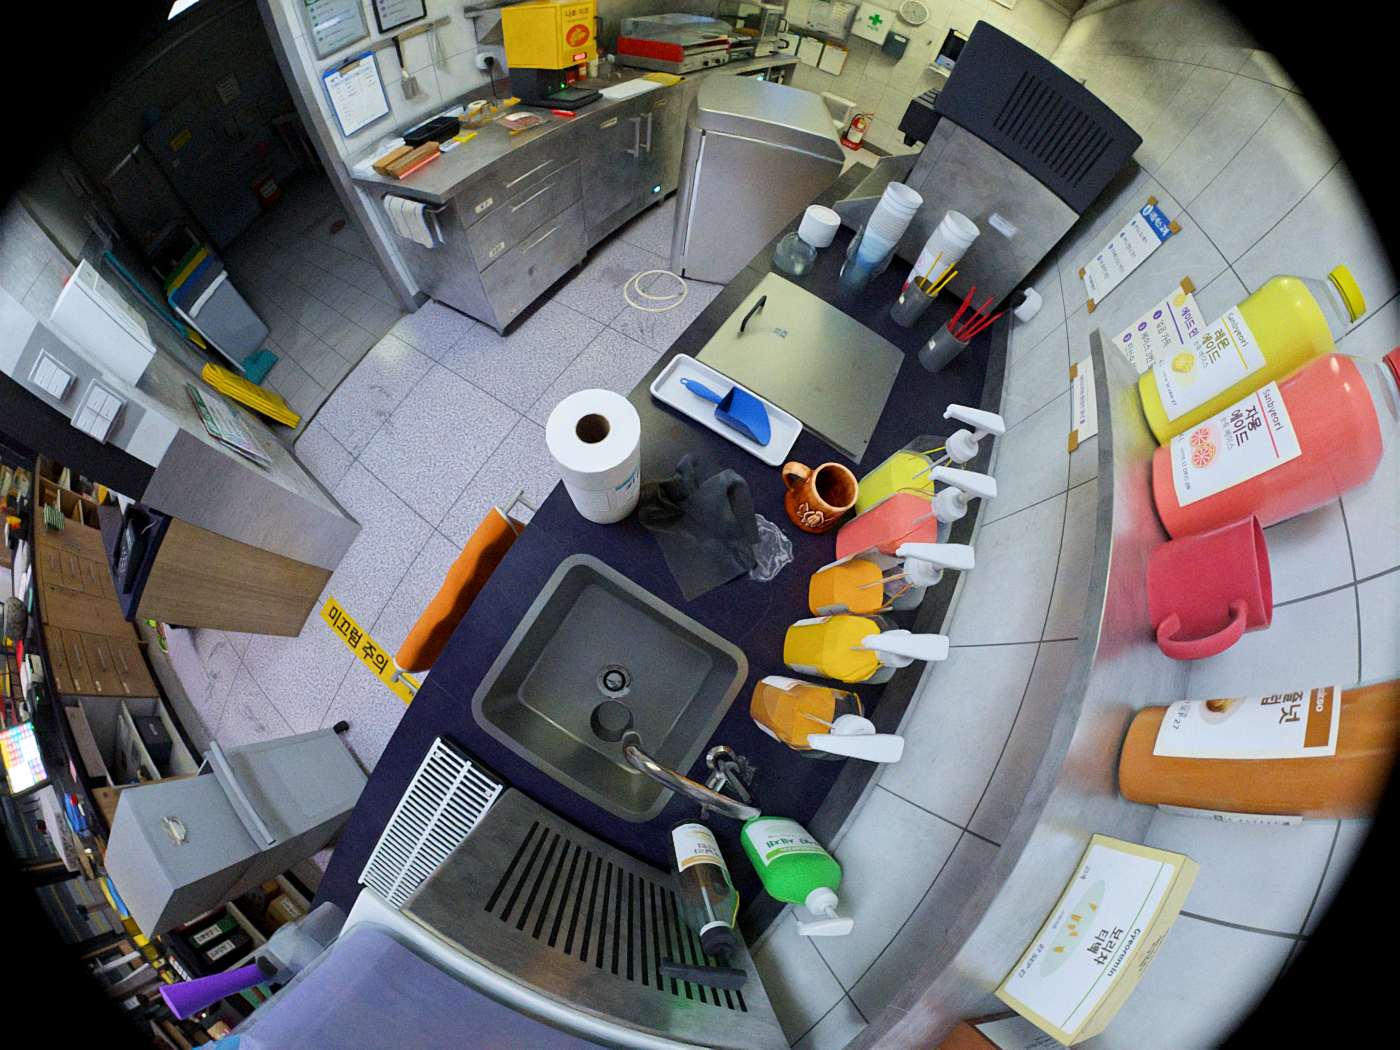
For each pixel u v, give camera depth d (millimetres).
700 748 601
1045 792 143
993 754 364
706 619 661
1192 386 170
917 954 237
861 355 835
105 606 802
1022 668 402
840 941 335
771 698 537
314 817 755
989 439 752
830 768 610
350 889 427
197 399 714
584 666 791
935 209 777
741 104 1128
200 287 1043
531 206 1311
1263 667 93
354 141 841
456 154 989
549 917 285
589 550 672
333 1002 70
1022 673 398
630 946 293
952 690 511
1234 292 157
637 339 1861
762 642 660
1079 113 317
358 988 92
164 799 300
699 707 713
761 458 729
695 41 1257
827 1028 220
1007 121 456
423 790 522
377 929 165
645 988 232
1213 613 121
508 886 300
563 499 690
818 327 843
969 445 474
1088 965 62
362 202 1092
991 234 733
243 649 1228
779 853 442
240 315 1396
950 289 954
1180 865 59
